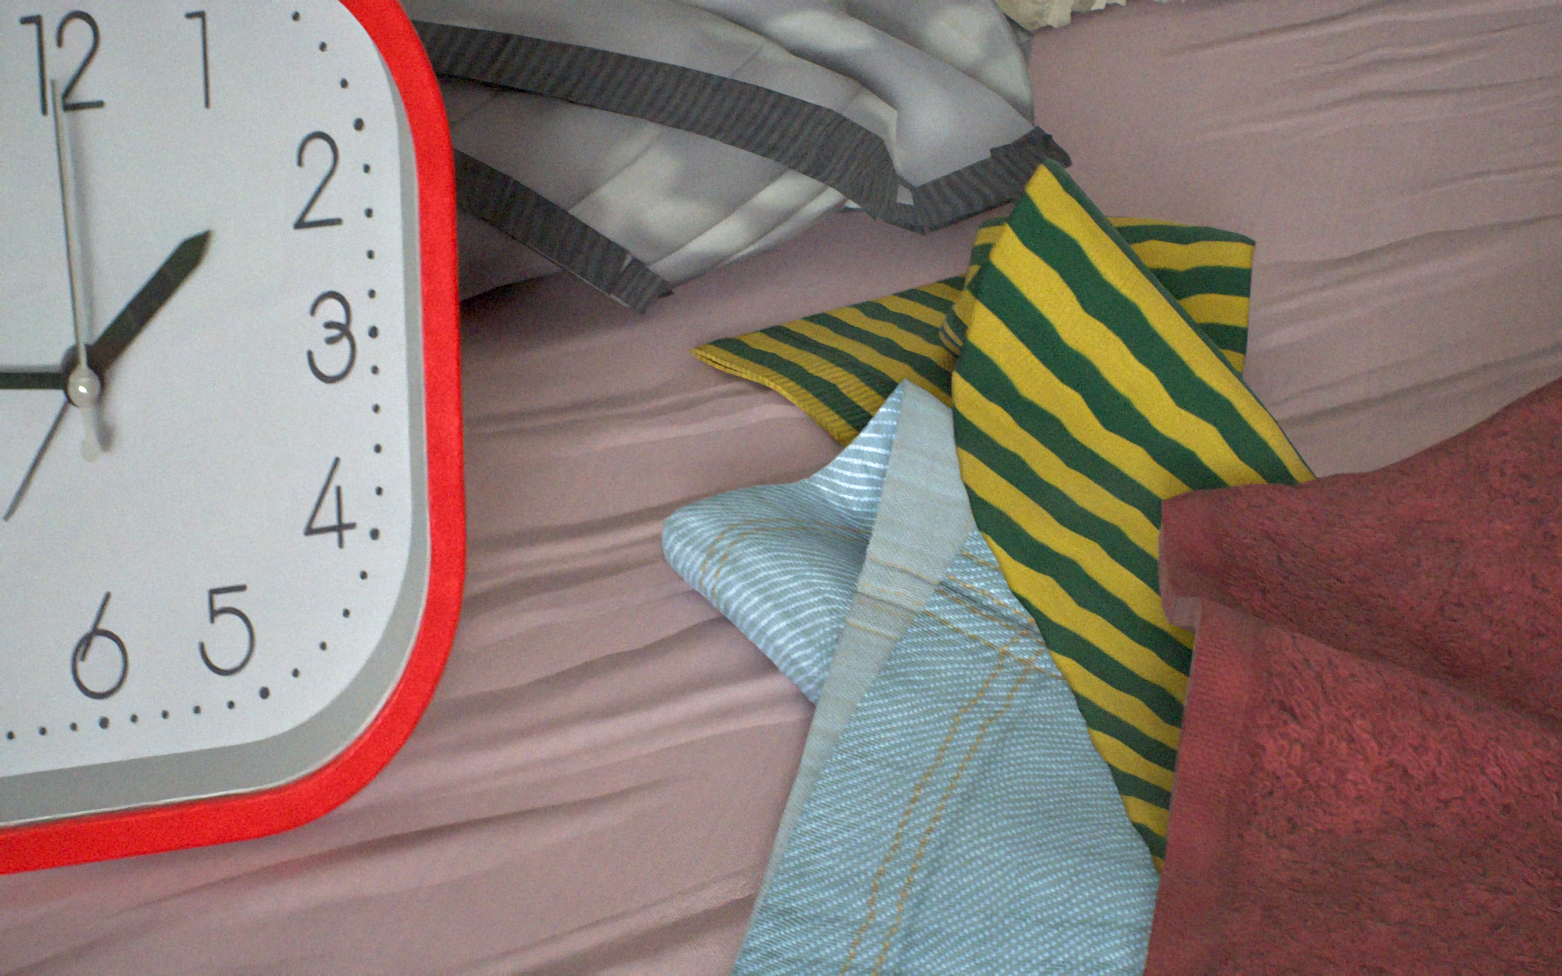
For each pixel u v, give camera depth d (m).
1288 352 0.675
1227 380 0.577
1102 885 0.471
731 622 0.564
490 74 0.655
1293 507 0.550
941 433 0.566
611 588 0.578
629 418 0.641
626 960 0.471
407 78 0.469
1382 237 0.735
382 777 0.516
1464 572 0.536
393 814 0.506
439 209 0.475
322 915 0.479
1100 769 0.507
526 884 0.489
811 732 0.509
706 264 0.690
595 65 0.668
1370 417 0.644
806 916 0.471
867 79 0.732
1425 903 0.453
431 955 0.470
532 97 0.665
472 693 0.539
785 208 0.697
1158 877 0.474
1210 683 0.477
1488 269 0.720
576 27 0.672
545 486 0.614
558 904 0.484
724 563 0.559
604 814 0.508
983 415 0.567
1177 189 0.766
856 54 0.729
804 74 0.697
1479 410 0.648
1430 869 0.461
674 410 0.645
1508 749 0.479
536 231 0.667
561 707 0.537
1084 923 0.464
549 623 0.561
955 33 0.756
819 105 0.695
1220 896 0.457
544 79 0.661
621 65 0.671
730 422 0.640
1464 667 0.518
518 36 0.663
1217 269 0.668
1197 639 0.480
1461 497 0.549
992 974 0.458
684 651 0.555
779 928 0.469
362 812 0.506
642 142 0.677
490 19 0.664
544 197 0.667
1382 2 0.900
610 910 0.483
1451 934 0.446
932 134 0.733
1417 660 0.519
